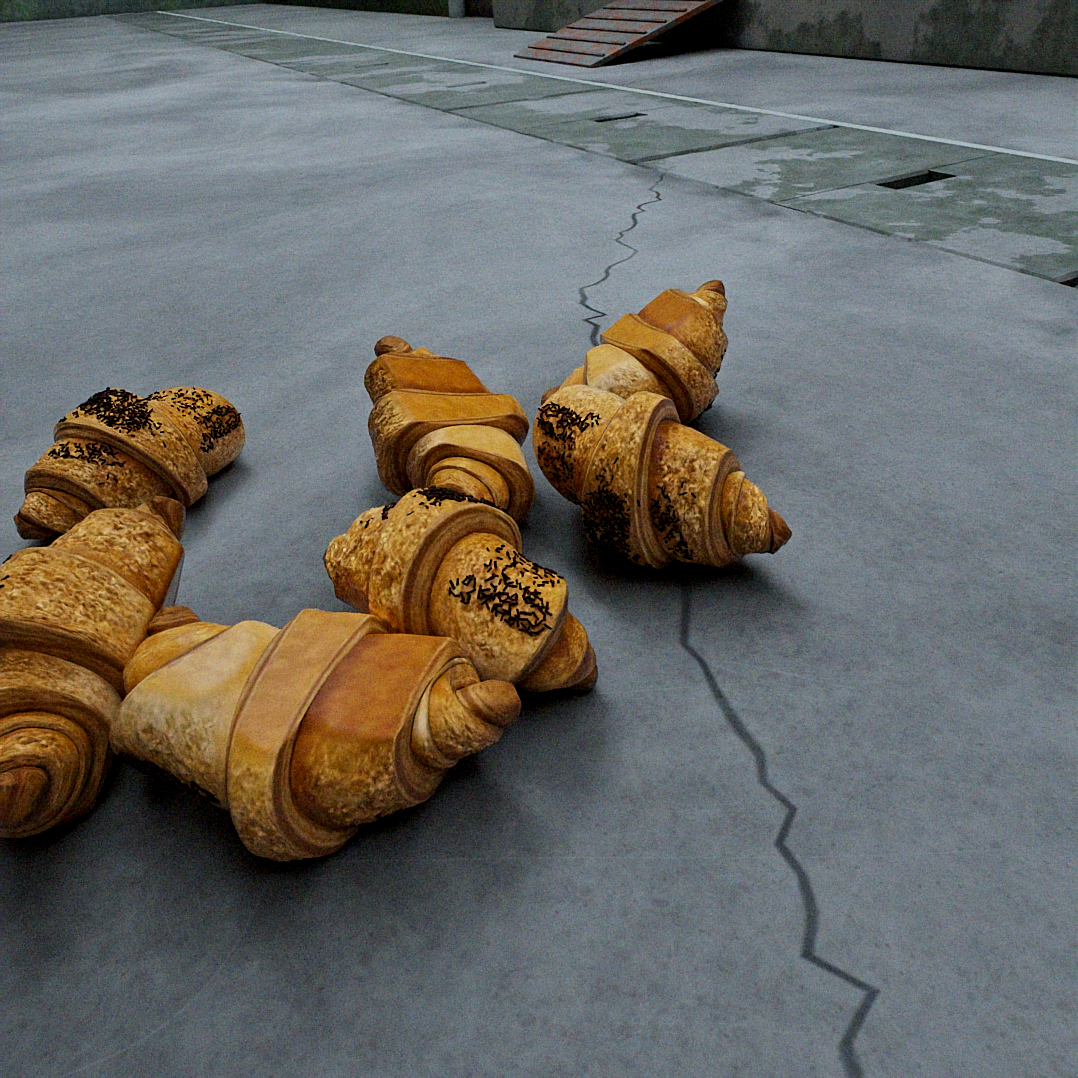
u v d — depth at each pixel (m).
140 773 0.313
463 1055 0.227
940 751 0.304
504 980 0.244
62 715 0.275
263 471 0.497
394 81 2.047
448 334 0.662
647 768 0.304
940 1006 0.232
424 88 1.919
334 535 0.438
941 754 0.303
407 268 0.808
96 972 0.251
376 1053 0.229
